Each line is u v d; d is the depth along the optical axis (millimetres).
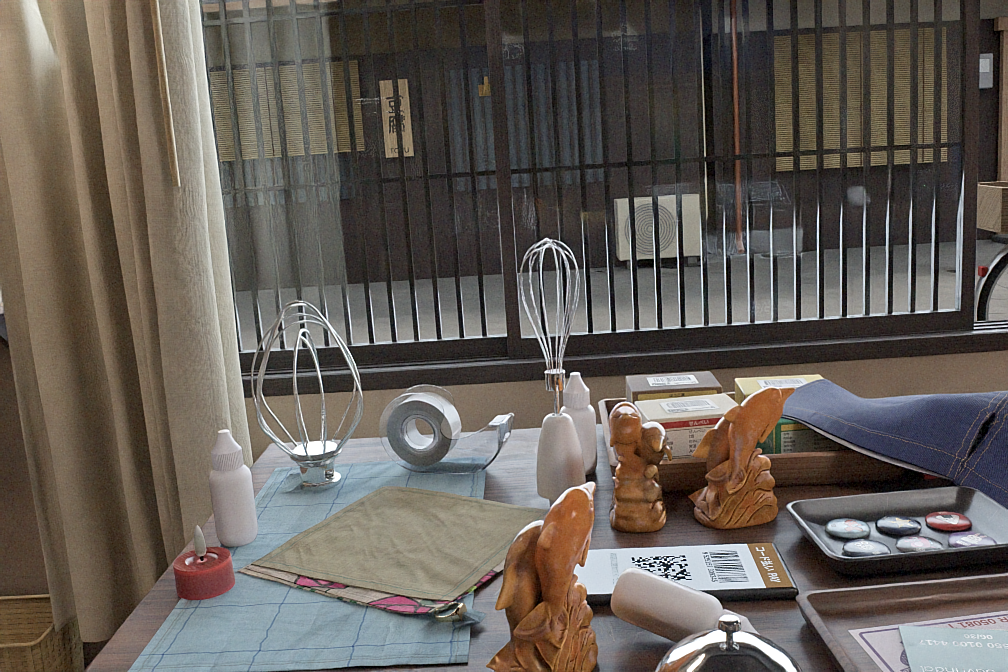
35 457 1987
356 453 930
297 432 2105
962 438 711
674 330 2070
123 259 1758
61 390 1865
